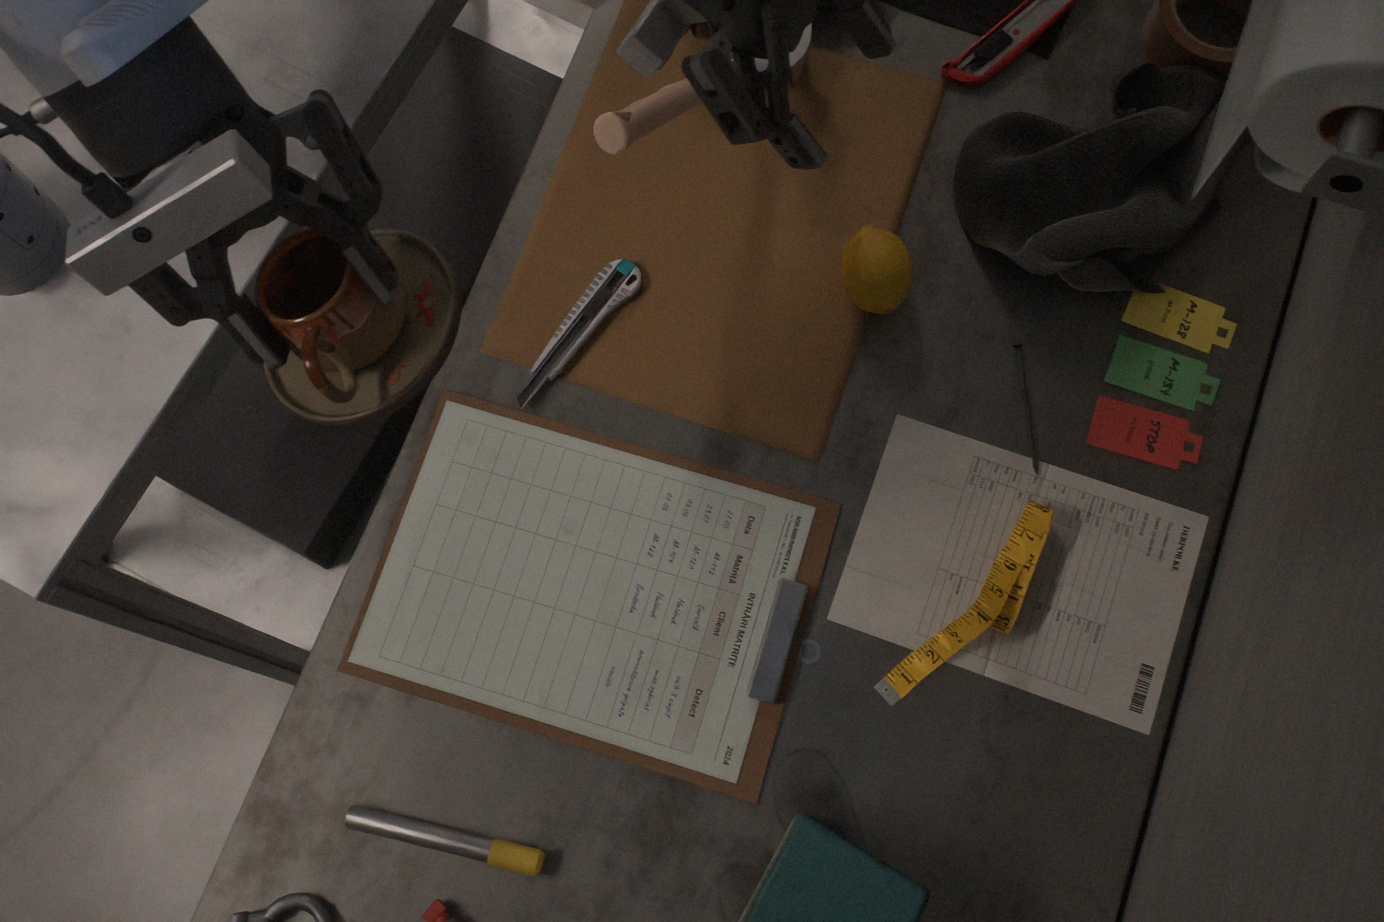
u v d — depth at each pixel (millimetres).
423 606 978
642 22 786
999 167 1030
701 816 936
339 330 684
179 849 1768
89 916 1749
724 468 1004
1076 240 992
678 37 795
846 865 831
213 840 1770
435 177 1746
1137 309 1026
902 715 950
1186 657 975
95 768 1801
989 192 1038
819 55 1096
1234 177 1055
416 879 931
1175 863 847
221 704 1818
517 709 956
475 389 1027
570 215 1065
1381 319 816
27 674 1838
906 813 932
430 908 915
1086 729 944
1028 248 1003
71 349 1061
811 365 1024
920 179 1063
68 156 544
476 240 1719
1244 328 1021
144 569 1719
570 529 990
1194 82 1035
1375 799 607
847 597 974
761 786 937
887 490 995
